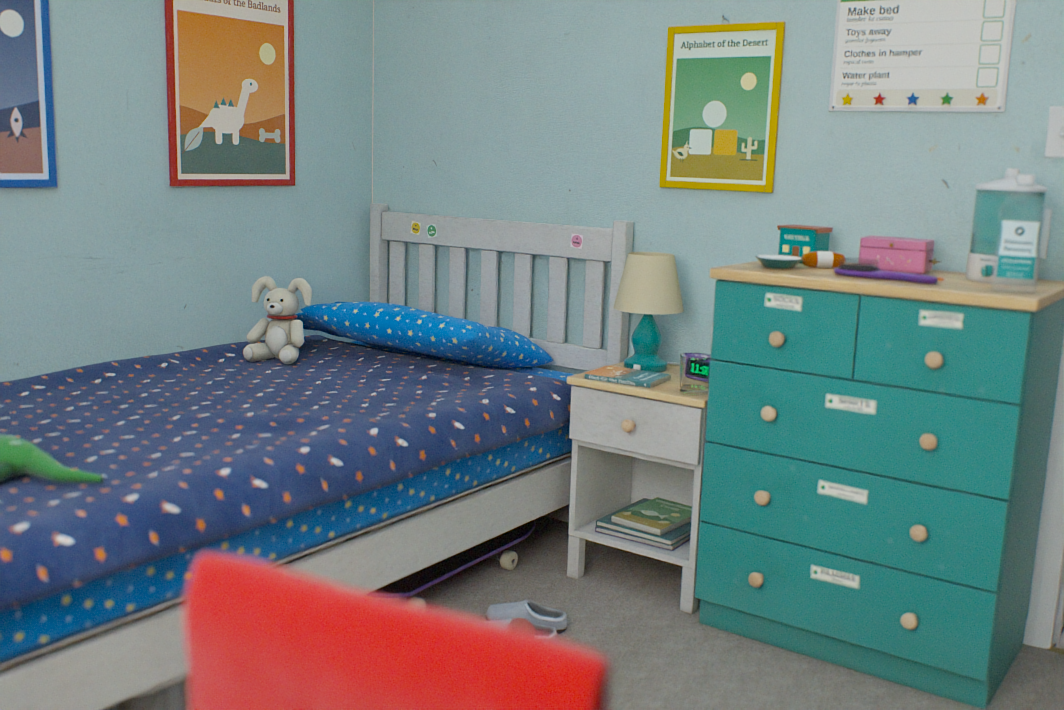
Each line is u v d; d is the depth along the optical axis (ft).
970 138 8.136
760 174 9.141
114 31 9.071
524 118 10.549
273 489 6.527
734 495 8.103
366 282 12.005
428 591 9.014
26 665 5.503
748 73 9.088
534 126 10.491
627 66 9.797
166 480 6.182
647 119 9.748
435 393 8.850
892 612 7.490
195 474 6.319
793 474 7.796
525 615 8.337
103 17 8.970
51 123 8.669
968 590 7.157
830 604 7.758
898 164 8.481
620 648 8.075
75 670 5.708
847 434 7.514
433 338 9.409
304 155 11.004
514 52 10.514
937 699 7.434
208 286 10.236
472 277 11.205
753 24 8.986
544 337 10.759
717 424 8.108
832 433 7.578
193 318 10.143
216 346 10.088
